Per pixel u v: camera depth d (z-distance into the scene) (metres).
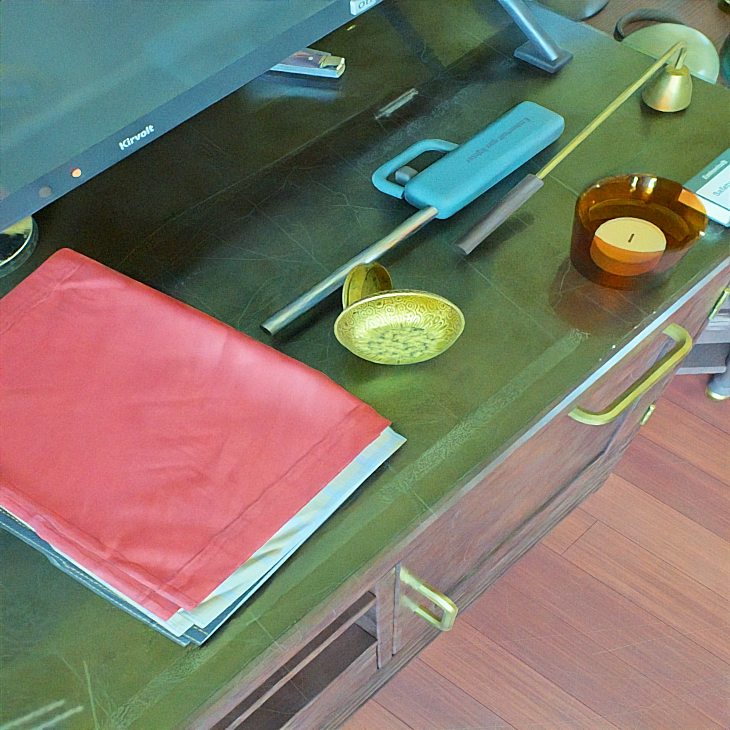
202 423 0.527
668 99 0.651
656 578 1.278
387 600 0.730
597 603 1.262
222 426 0.526
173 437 0.523
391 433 0.531
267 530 0.495
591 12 0.918
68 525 0.496
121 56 0.495
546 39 0.671
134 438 0.523
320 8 0.580
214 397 0.535
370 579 0.508
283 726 0.817
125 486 0.509
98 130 0.521
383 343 0.527
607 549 1.299
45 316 0.564
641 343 0.584
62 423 0.528
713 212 0.607
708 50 0.787
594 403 0.760
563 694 1.204
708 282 0.599
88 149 0.527
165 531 0.496
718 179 0.610
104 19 0.471
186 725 0.464
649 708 1.194
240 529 0.496
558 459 0.880
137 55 0.503
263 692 0.653
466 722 1.188
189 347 0.548
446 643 1.238
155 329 0.554
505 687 1.209
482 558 1.005
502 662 1.225
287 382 0.533
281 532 0.499
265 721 0.819
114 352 0.551
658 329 0.592
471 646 1.235
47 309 0.567
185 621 0.478
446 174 0.606
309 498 0.504
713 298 0.811
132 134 0.544
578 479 1.067
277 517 0.499
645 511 1.327
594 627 1.246
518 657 1.228
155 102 0.537
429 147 0.631
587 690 1.206
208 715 0.468
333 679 0.836
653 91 0.653
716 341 1.195
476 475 0.529
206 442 0.521
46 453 0.519
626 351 0.571
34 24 0.444
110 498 0.505
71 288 0.573
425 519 0.516
